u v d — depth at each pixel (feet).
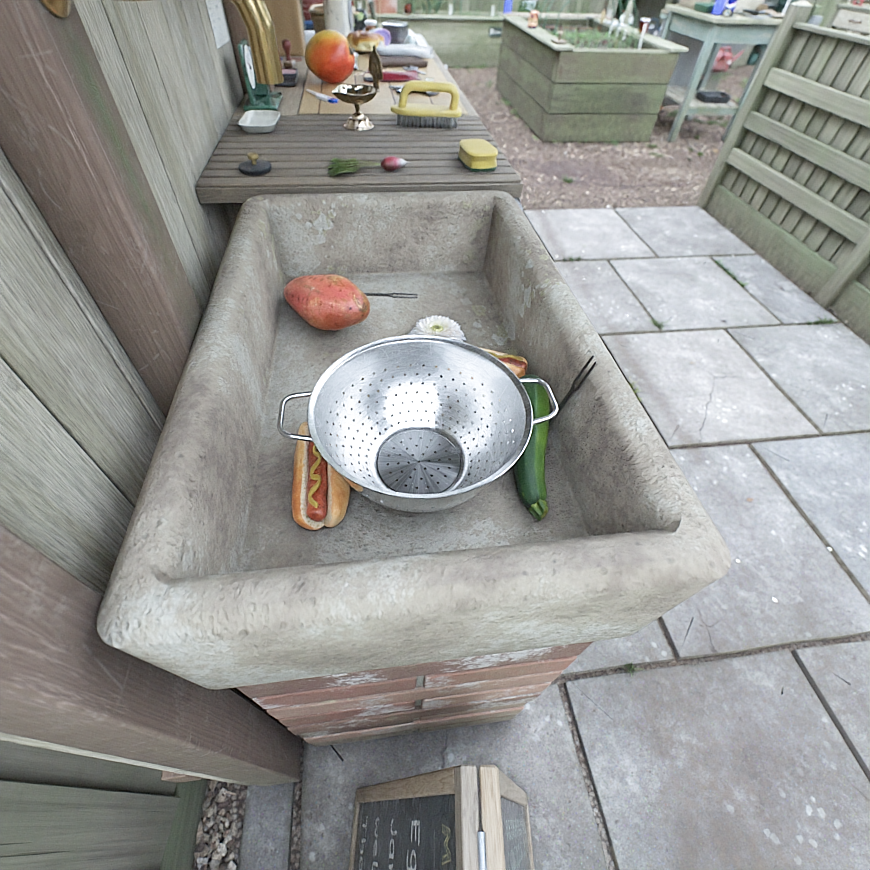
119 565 1.113
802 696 3.478
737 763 3.183
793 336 6.642
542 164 11.192
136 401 1.801
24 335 1.248
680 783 3.098
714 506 4.616
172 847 2.553
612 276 7.632
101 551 1.513
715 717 3.368
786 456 5.093
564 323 1.869
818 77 7.141
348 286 2.266
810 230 7.438
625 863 2.823
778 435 5.308
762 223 8.288
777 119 7.874
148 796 2.285
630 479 1.411
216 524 1.422
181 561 1.176
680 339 6.512
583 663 3.592
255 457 1.878
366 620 1.075
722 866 2.828
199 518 1.306
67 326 1.427
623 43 12.766
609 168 11.094
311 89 4.032
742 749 3.239
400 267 2.898
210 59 3.061
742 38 11.028
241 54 3.274
